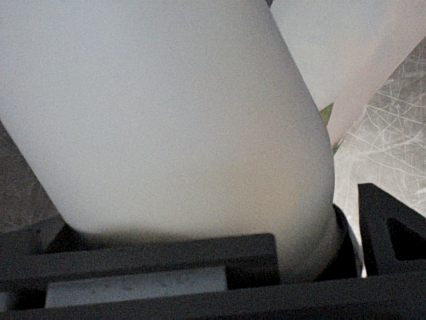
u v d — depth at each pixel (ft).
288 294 0.683
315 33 1.292
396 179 1.454
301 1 1.307
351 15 1.281
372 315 0.676
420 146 1.464
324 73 1.295
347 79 1.304
